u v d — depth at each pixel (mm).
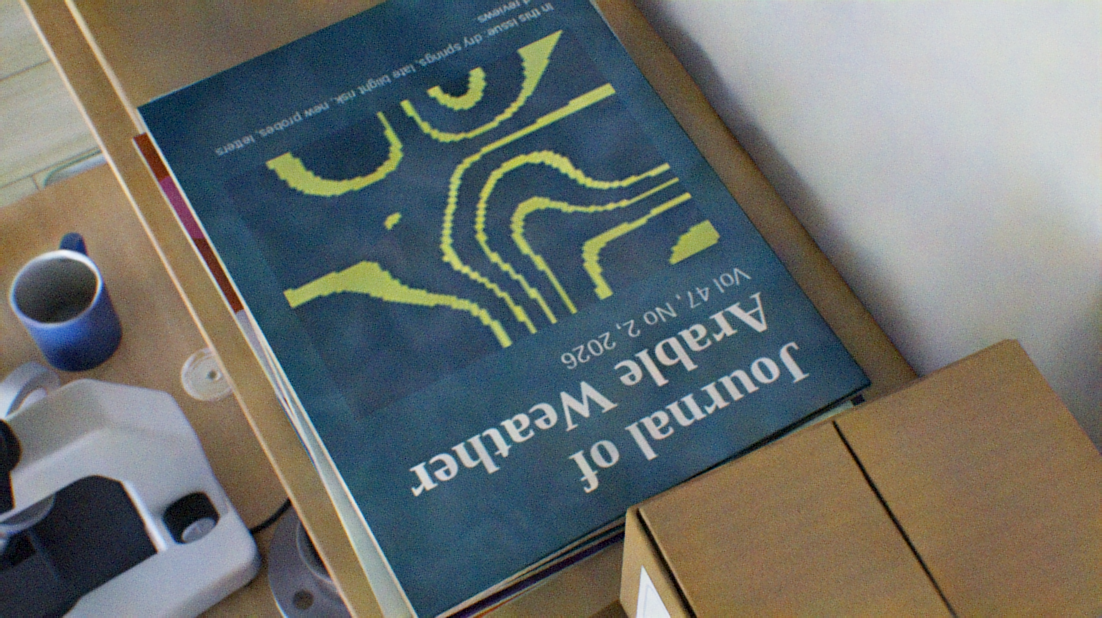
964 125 615
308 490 1042
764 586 510
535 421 700
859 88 674
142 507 1414
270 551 1525
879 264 728
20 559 1409
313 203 754
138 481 1375
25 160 2665
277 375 718
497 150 767
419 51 795
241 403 1075
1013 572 512
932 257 682
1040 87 562
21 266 1694
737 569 513
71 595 1384
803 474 528
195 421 1609
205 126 774
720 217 749
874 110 671
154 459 1363
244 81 787
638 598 566
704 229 746
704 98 816
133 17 840
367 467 690
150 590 1480
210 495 1464
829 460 530
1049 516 521
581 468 690
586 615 688
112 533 1410
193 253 1126
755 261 738
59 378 1633
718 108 810
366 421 701
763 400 705
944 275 680
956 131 622
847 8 654
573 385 708
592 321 723
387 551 673
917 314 717
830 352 715
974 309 670
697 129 806
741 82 773
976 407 539
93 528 1412
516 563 670
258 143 769
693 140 803
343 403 705
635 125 774
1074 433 534
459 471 689
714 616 505
